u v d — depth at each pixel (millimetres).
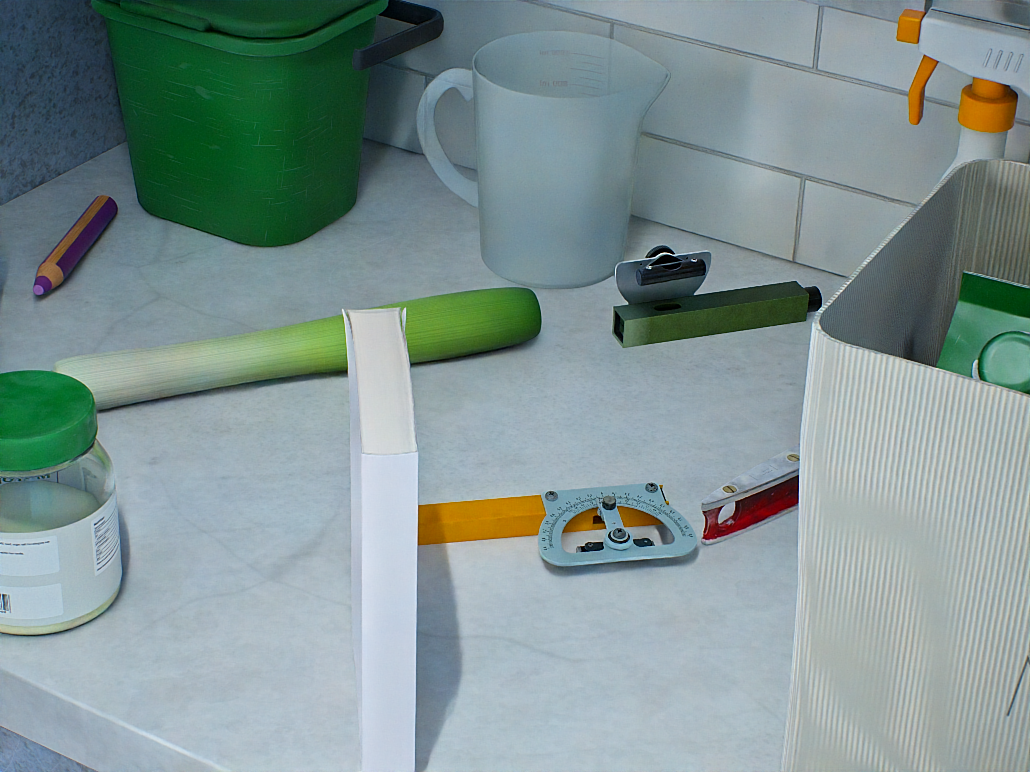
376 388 979
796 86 1451
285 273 1474
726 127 1492
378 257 1499
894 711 931
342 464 1274
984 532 868
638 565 1196
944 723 919
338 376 1360
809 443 895
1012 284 971
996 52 1284
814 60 1435
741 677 1114
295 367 1336
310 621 1143
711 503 1200
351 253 1502
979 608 884
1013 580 870
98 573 1122
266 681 1100
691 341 1411
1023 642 881
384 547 955
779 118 1467
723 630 1148
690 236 1540
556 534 1192
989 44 1283
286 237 1502
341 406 1329
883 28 1400
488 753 1057
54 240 1505
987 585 877
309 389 1345
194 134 1477
